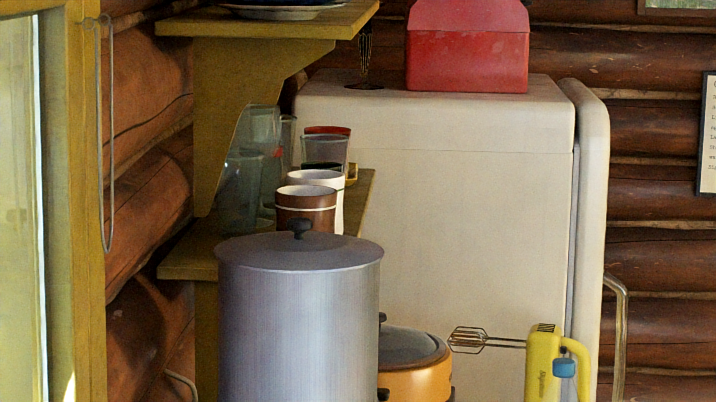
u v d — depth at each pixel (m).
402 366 2.218
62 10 1.065
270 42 1.752
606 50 3.220
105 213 1.445
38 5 0.988
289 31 1.637
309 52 1.751
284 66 1.757
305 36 1.637
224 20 1.679
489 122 2.467
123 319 1.547
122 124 1.412
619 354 2.584
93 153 1.164
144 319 1.610
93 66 1.155
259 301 1.467
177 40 1.796
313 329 1.467
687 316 3.337
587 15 3.218
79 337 1.133
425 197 2.501
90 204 1.159
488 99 2.485
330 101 2.481
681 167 3.292
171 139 1.889
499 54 2.574
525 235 2.504
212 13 1.836
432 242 2.516
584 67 3.226
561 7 3.205
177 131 1.946
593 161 2.472
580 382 2.405
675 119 3.238
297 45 1.751
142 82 1.516
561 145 2.468
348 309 1.482
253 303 1.471
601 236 2.502
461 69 2.581
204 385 1.847
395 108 2.473
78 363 1.132
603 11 3.204
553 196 2.487
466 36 2.569
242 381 1.498
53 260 1.105
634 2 3.187
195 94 1.770
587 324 2.531
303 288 1.456
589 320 2.530
